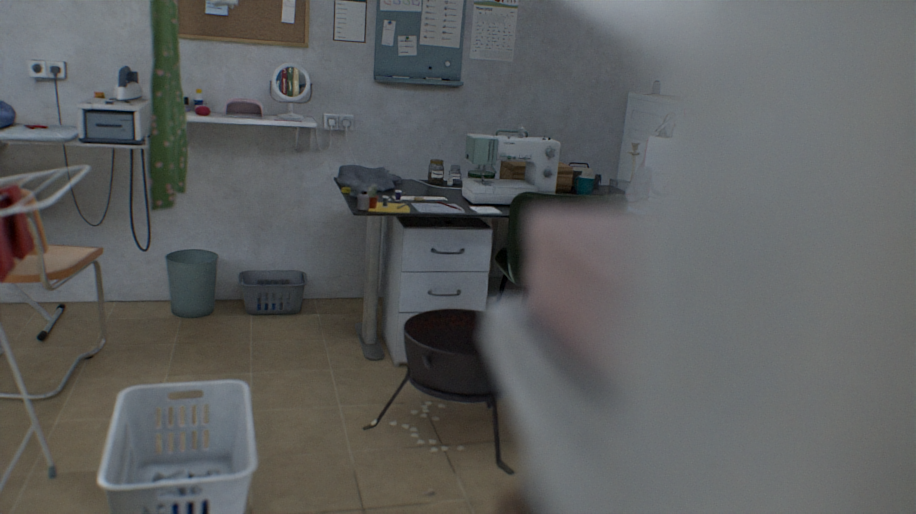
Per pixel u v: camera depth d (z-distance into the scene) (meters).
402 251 3.126
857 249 0.087
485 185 3.275
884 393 0.090
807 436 0.095
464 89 3.925
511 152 3.273
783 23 0.099
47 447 2.464
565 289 0.524
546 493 0.600
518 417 0.528
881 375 0.089
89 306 3.681
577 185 3.645
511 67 3.957
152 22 2.105
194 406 2.803
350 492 2.353
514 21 3.886
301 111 3.743
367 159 3.898
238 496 1.969
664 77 0.148
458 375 2.524
